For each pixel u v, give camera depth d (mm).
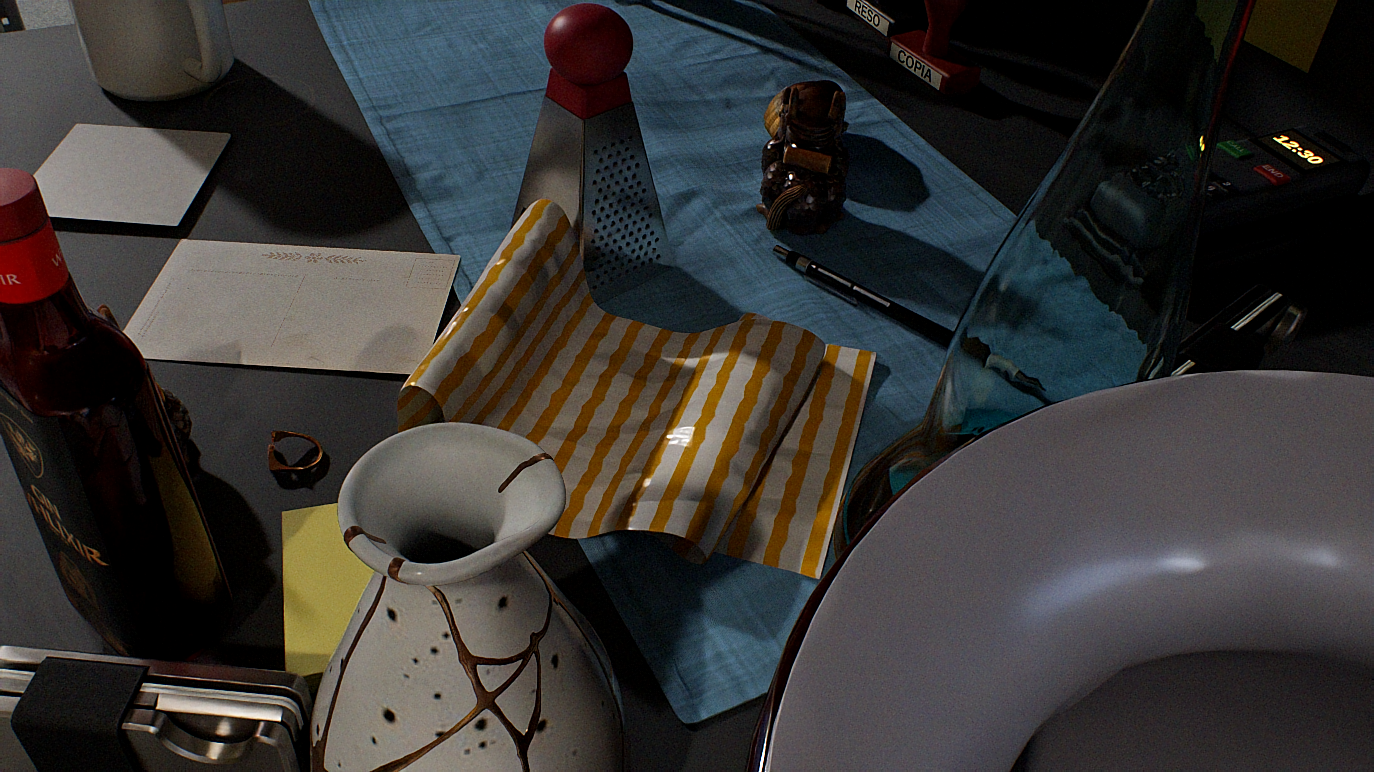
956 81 719
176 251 570
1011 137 697
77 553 357
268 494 457
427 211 606
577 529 445
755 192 634
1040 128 707
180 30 656
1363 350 559
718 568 439
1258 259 599
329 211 604
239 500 454
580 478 466
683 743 385
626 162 530
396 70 719
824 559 441
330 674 296
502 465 270
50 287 309
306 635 397
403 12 778
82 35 659
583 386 508
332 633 398
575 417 493
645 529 427
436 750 274
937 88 725
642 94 706
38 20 2633
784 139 598
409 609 263
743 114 699
